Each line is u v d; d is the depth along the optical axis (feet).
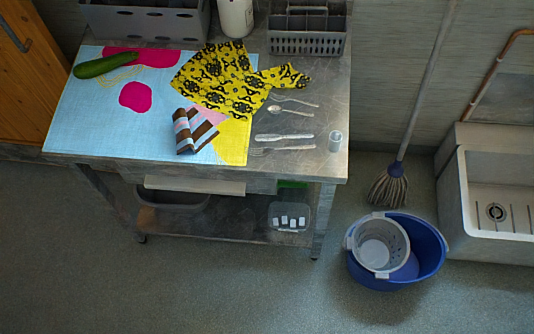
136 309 6.543
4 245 7.076
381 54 5.408
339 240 6.824
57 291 6.718
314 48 4.544
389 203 6.869
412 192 7.094
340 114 4.329
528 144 6.189
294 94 4.457
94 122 4.435
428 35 5.057
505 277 6.460
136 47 4.826
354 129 6.916
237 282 6.633
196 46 4.787
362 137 7.092
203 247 6.890
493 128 6.324
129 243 6.981
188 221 6.388
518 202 6.831
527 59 5.213
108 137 4.352
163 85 4.585
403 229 5.866
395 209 6.988
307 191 6.489
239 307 6.477
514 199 6.855
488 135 6.281
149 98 4.524
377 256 6.173
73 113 4.495
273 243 6.186
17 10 4.350
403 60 5.457
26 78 5.450
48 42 4.759
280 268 6.688
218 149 4.230
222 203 6.479
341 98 4.407
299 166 4.114
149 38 4.794
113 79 4.652
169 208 6.224
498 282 6.436
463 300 6.355
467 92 5.850
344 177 4.043
